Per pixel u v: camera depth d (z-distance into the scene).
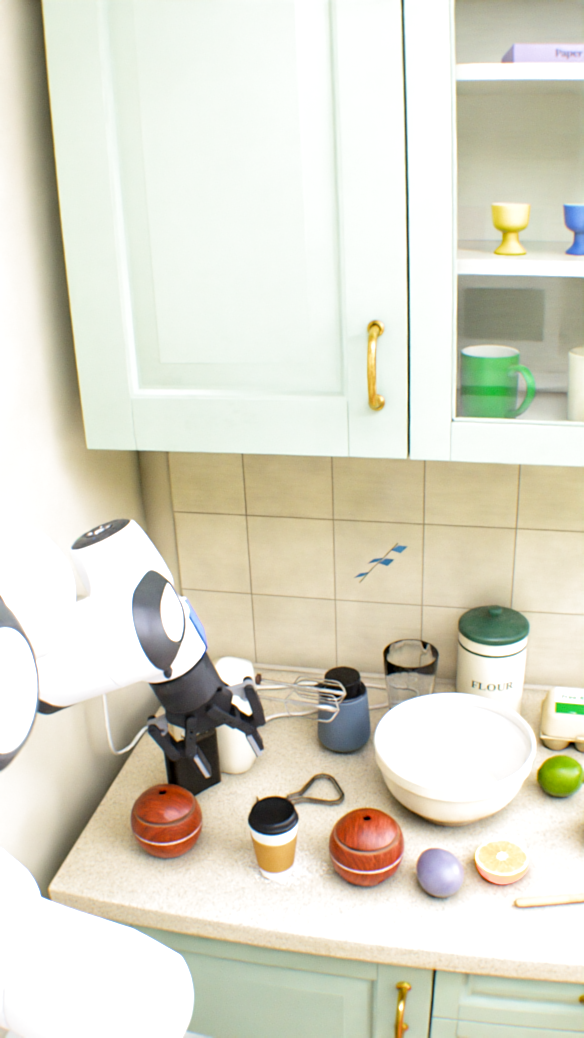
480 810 1.155
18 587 0.583
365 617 1.559
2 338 1.093
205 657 0.993
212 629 1.643
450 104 0.938
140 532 0.923
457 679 1.453
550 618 1.478
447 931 1.045
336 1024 1.172
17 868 0.573
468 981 1.088
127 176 1.060
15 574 0.580
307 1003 1.166
